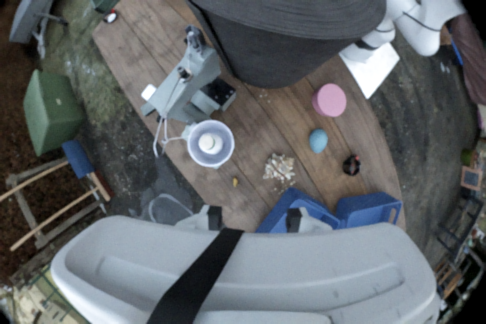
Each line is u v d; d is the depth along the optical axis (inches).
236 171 23.72
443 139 40.84
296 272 2.43
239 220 25.38
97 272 2.09
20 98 42.86
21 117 39.65
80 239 2.47
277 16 5.63
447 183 44.31
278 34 5.97
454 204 45.07
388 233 2.80
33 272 20.05
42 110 35.39
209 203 25.24
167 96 12.01
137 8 19.31
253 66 12.13
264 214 24.75
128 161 58.73
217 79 18.41
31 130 37.57
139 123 55.00
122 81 22.47
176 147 23.87
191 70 11.74
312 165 22.45
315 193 23.27
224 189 24.49
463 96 30.04
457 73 28.01
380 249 2.42
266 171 22.50
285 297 2.03
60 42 49.72
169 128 23.37
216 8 5.78
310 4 5.26
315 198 23.43
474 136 31.46
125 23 20.09
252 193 24.20
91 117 56.73
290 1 5.34
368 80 20.10
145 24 20.04
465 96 29.19
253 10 5.66
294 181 23.20
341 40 5.67
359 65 19.79
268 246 3.16
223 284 2.31
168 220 62.37
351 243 2.86
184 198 59.28
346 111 20.27
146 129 55.20
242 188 24.18
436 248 53.51
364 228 3.25
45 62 53.16
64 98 48.05
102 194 59.03
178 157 24.16
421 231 52.38
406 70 39.01
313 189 23.17
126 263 2.51
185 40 19.65
